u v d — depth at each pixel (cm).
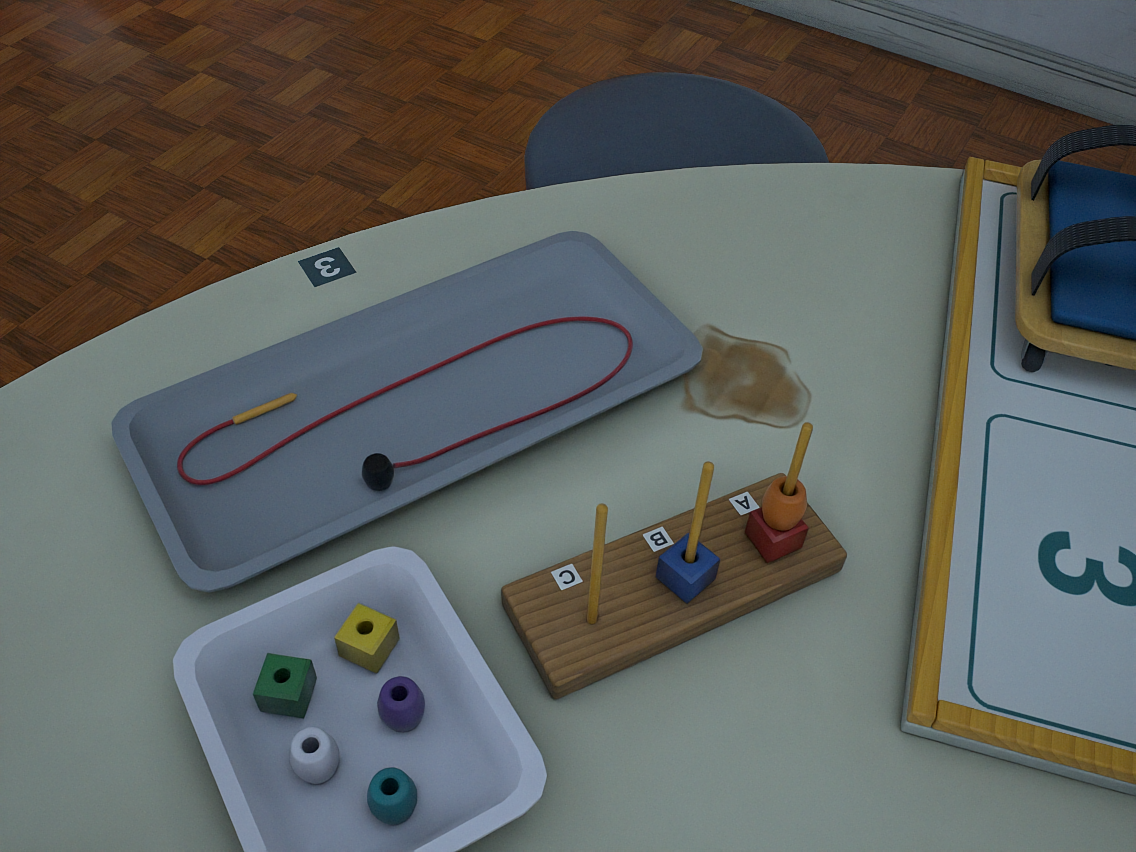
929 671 59.4
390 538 67.2
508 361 77.0
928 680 59.0
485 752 57.2
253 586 64.6
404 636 62.1
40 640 61.8
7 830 54.6
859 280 84.2
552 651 60.1
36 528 66.9
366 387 75.0
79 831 54.7
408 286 82.3
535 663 61.0
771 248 86.4
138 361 76.5
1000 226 87.2
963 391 73.4
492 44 246.0
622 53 244.9
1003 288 82.2
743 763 58.2
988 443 71.9
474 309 80.3
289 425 72.6
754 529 64.2
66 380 75.1
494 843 55.0
